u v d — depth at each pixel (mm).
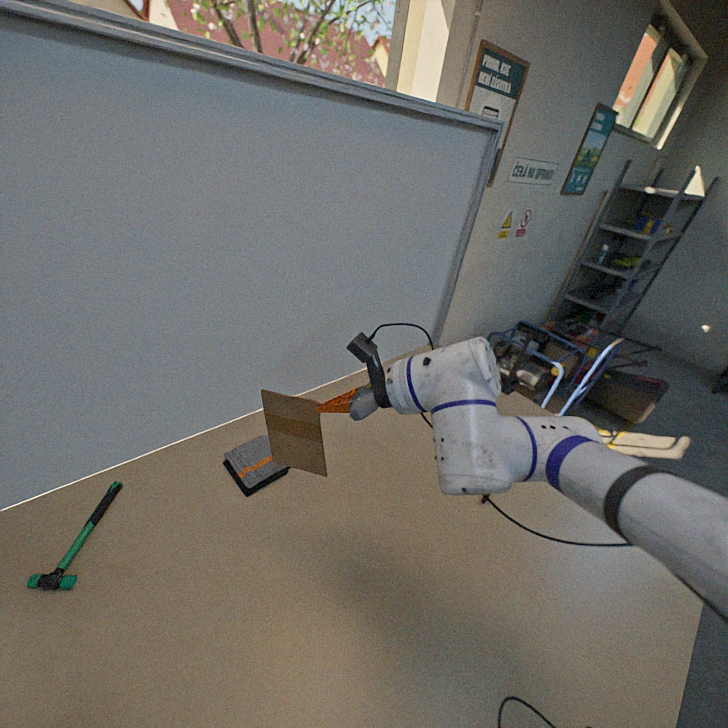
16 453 830
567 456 452
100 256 743
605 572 963
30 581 740
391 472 1143
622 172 3159
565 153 2392
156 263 821
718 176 3510
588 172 2740
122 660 676
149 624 727
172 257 837
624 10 2004
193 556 848
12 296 683
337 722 647
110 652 683
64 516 882
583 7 1779
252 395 1234
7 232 635
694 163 3611
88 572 789
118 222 734
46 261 690
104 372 868
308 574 851
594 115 2349
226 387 1141
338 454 1174
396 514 1019
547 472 478
